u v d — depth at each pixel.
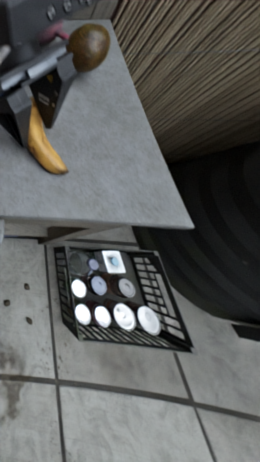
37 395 0.792
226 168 0.742
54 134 0.323
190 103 0.764
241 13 0.506
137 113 0.343
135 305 0.845
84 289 0.836
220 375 0.832
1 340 0.854
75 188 0.279
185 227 0.260
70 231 0.550
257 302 0.711
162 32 0.556
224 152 0.812
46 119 0.301
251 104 0.765
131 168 0.294
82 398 0.790
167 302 0.921
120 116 0.340
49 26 0.141
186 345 0.721
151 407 0.788
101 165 0.296
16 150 0.308
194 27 0.528
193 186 0.813
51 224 0.343
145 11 0.496
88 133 0.324
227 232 0.694
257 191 0.638
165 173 0.291
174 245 0.858
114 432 0.762
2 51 0.210
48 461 0.735
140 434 0.763
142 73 0.671
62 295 0.874
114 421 0.771
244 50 0.578
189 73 0.648
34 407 0.780
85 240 1.030
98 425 0.766
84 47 0.316
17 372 0.816
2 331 0.867
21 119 0.227
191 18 0.511
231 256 0.701
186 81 0.672
